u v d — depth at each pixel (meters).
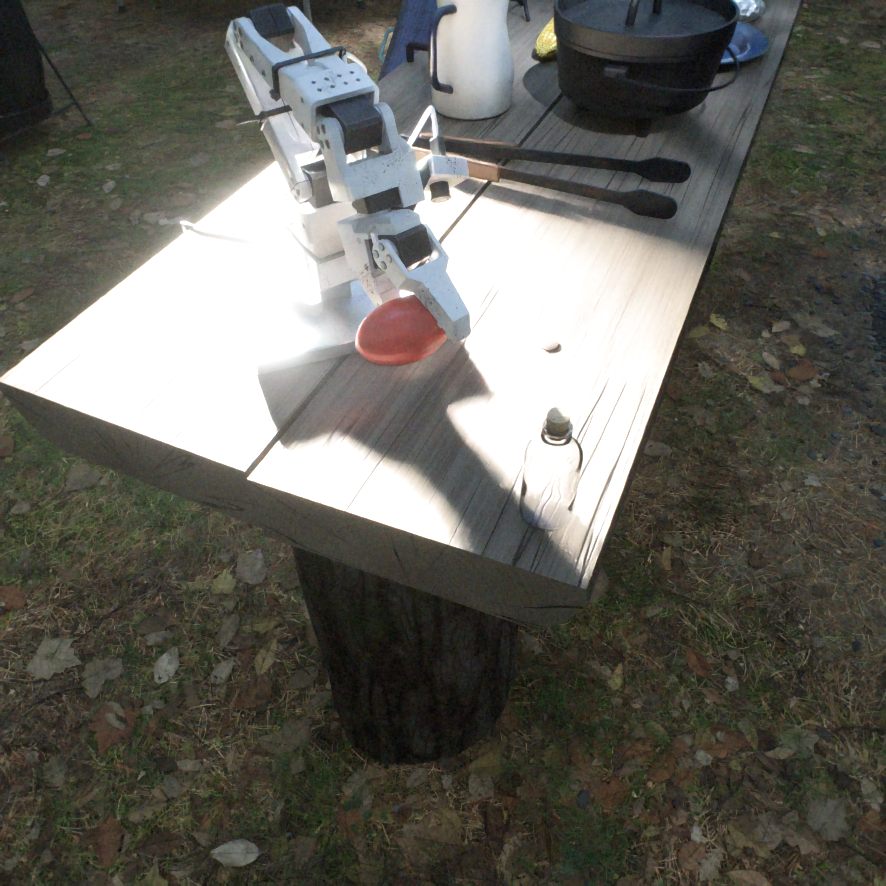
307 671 1.288
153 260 0.785
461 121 1.007
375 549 0.568
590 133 0.973
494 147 0.909
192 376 0.654
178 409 0.625
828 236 2.213
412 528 0.534
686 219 0.820
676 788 1.142
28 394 0.648
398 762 1.181
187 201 2.439
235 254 0.789
